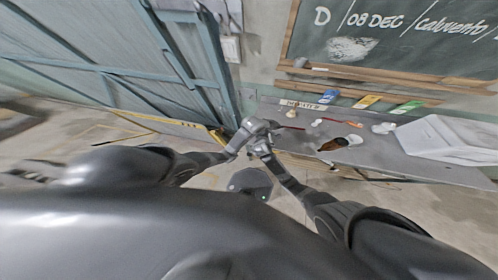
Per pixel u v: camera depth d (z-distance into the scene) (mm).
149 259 61
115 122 1738
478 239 1000
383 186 1267
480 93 451
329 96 659
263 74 657
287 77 643
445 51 398
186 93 963
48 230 67
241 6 407
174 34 519
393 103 659
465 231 1033
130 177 123
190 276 52
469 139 451
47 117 1750
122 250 63
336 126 719
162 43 536
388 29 377
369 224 119
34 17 582
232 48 523
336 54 475
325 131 686
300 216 1058
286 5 384
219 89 815
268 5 393
